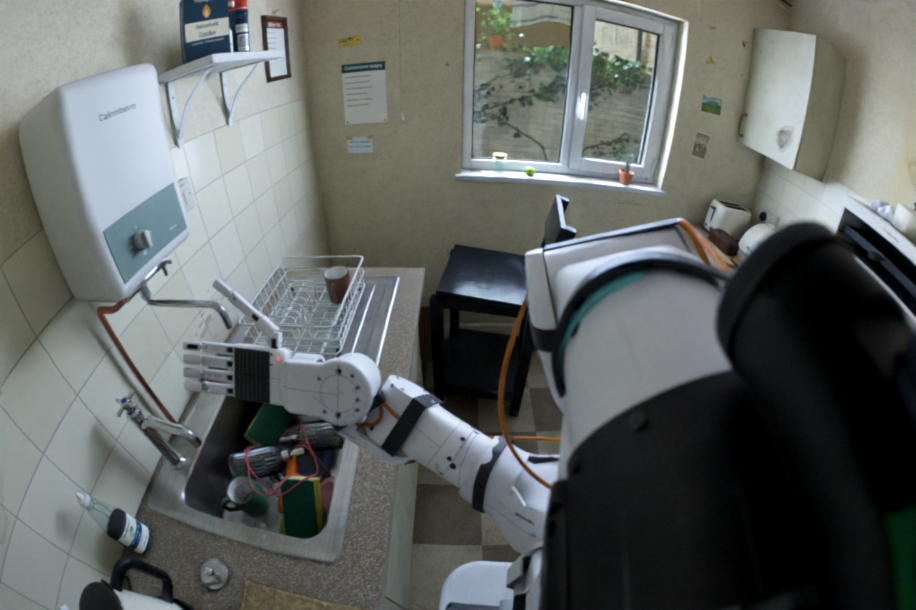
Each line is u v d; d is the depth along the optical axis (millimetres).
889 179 658
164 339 690
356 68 1368
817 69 776
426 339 2049
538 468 403
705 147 1531
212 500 661
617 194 1743
